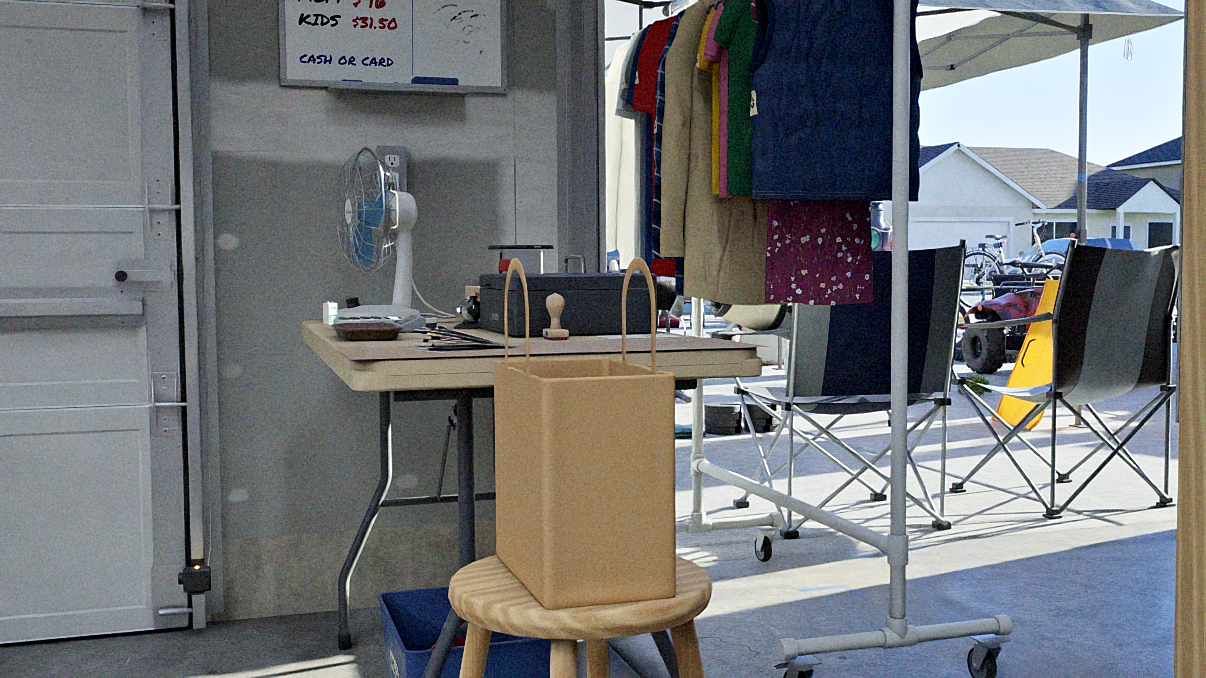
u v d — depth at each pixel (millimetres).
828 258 2638
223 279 2898
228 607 2942
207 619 2930
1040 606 3008
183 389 2884
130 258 2774
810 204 2615
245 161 2898
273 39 2901
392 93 2973
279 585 2975
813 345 3692
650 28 3027
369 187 2786
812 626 2858
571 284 2083
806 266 2622
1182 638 1814
